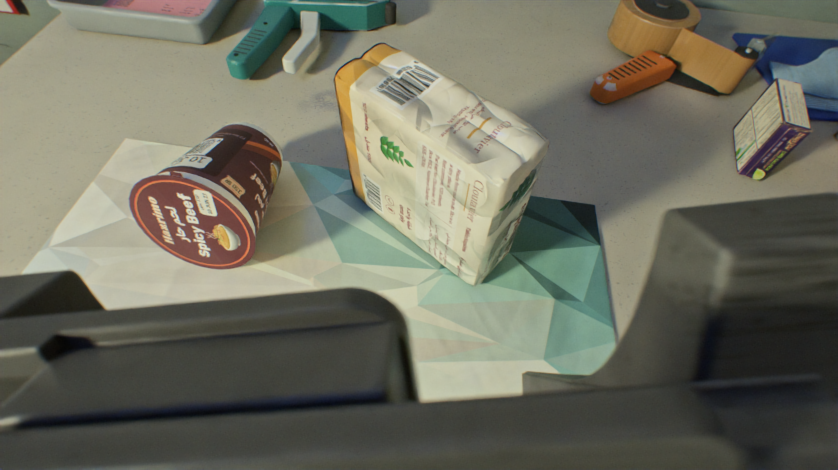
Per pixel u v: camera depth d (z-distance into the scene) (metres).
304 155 0.461
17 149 0.436
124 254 0.373
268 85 0.524
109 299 0.348
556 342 0.355
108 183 0.416
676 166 0.494
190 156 0.335
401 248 0.397
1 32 0.883
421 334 0.350
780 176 0.497
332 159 0.460
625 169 0.485
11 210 0.394
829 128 0.557
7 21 0.862
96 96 0.490
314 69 0.549
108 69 0.520
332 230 0.403
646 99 0.564
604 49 0.628
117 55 0.537
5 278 0.051
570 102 0.549
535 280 0.388
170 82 0.514
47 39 0.545
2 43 0.903
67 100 0.483
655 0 0.586
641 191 0.466
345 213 0.416
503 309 0.369
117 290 0.353
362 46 0.587
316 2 0.569
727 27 0.694
